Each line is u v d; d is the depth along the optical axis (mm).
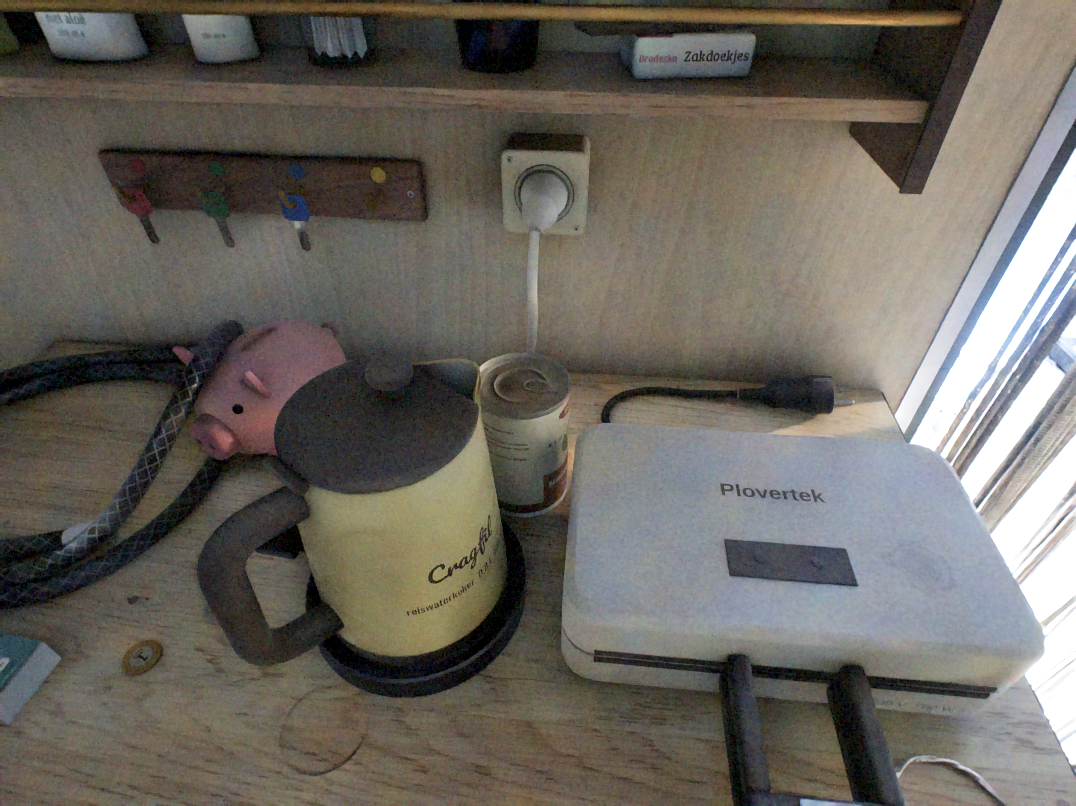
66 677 384
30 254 596
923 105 338
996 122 438
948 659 309
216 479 511
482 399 426
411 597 329
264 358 465
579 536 359
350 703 372
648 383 609
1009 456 571
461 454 302
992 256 501
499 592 391
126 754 350
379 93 362
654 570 342
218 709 369
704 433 427
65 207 558
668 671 346
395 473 282
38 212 565
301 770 344
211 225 556
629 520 368
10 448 539
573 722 364
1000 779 341
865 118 345
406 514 293
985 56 413
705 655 330
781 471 399
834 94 347
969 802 332
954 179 467
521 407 420
